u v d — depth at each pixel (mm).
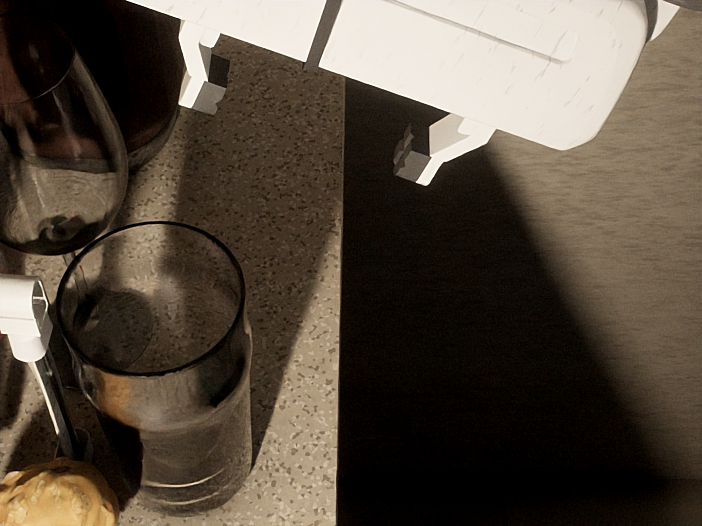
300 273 840
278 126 908
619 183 1307
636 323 1492
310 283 836
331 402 788
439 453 1724
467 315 1484
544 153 1275
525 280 1432
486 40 525
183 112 917
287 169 887
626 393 1606
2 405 791
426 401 1626
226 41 954
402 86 541
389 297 1459
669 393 1605
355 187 1317
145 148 874
